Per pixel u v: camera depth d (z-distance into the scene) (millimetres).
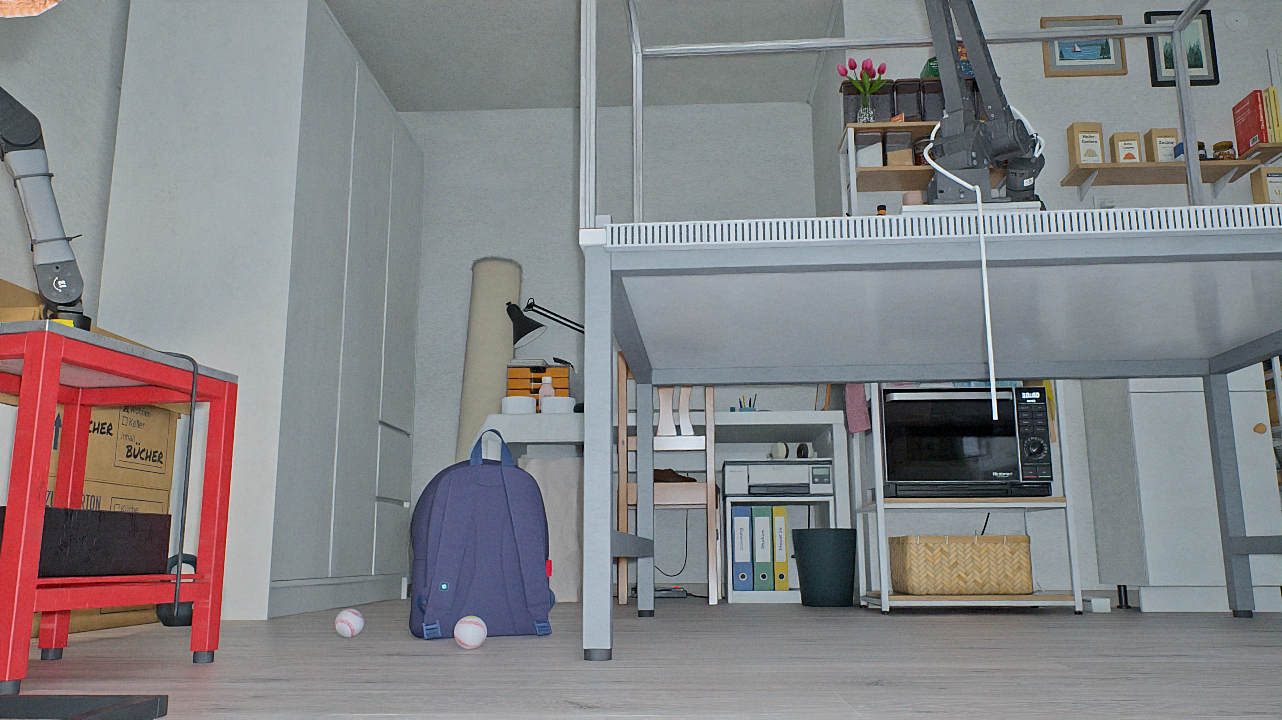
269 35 3189
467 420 4222
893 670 1526
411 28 4096
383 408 3960
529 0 3893
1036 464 3025
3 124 1578
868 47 3224
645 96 4709
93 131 3084
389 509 4023
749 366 2995
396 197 4180
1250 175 3524
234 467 2921
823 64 4349
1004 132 2017
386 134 4050
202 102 3155
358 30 4110
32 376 1348
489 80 4545
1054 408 3232
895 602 2965
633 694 1272
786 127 4754
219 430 1736
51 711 949
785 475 3807
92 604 1419
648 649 1885
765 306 2275
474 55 4318
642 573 2911
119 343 1493
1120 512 3165
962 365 2953
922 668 1552
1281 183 3453
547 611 2218
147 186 3109
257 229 3062
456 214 4753
